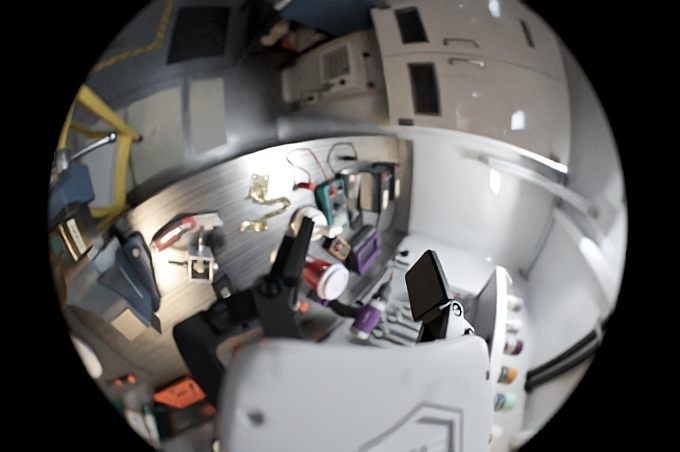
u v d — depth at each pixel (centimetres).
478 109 30.1
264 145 111.1
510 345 18.6
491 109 26.5
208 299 26.1
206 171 22.0
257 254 35.4
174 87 37.0
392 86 46.0
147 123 33.3
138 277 11.1
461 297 55.6
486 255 69.6
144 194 47.1
